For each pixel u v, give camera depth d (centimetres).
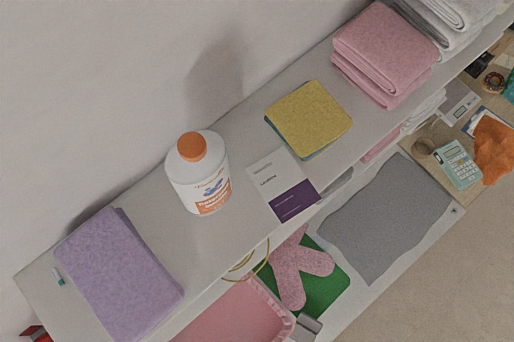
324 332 159.7
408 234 170.6
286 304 161.8
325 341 158.7
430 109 136.1
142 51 63.2
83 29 52.4
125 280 83.2
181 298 83.0
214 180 74.8
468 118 186.9
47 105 58.2
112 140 75.9
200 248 90.8
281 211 92.7
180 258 90.2
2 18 44.1
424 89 102.4
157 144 88.8
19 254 84.2
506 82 191.0
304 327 159.3
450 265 255.8
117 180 88.8
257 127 99.5
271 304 155.9
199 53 73.9
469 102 186.4
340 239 170.1
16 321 109.8
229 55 81.4
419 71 92.5
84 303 87.4
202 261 89.9
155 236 91.6
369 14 96.0
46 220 81.4
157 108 78.1
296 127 96.3
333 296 163.3
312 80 100.2
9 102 53.2
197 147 66.7
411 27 95.3
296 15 87.6
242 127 99.5
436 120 179.0
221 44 76.5
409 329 244.6
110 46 57.8
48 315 86.7
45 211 78.6
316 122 96.7
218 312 161.7
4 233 74.9
